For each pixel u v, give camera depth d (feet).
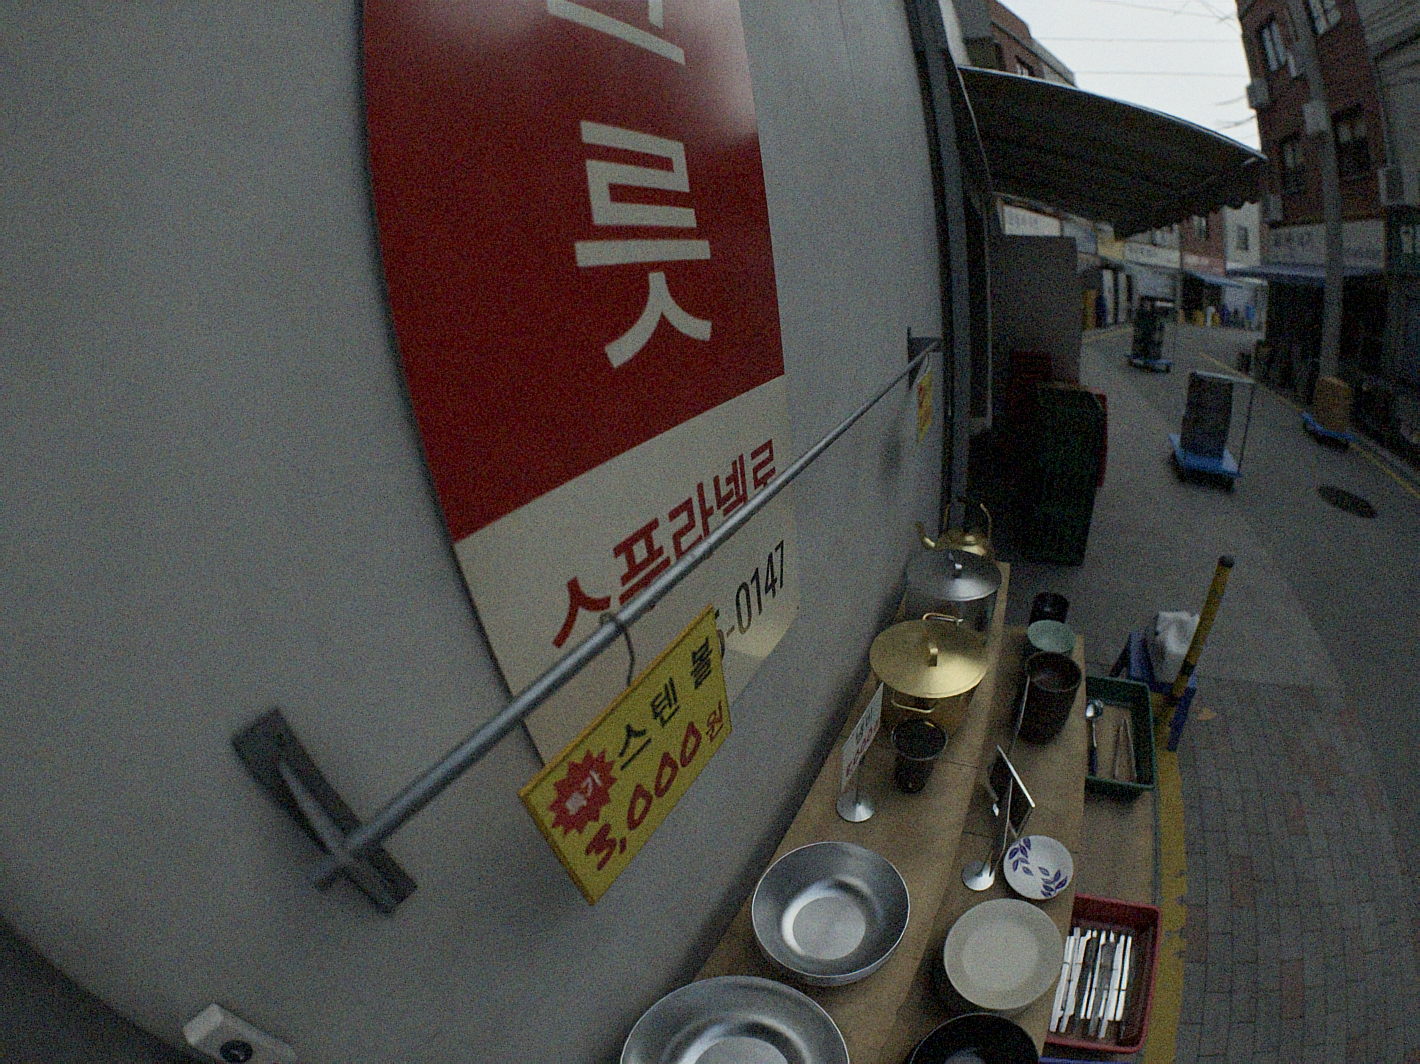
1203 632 3.721
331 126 0.549
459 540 0.903
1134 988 1.884
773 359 1.924
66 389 0.304
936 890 2.064
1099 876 2.821
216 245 0.457
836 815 2.617
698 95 1.313
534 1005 1.105
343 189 0.606
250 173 0.465
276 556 0.618
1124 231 11.216
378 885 0.496
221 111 0.385
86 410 0.336
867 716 2.376
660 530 1.443
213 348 0.492
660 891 1.680
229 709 0.540
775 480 1.530
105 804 0.324
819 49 2.113
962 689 2.694
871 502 3.460
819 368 2.388
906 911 1.701
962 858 2.787
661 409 1.385
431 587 0.875
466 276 0.832
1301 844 2.618
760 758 2.328
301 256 0.579
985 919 2.129
